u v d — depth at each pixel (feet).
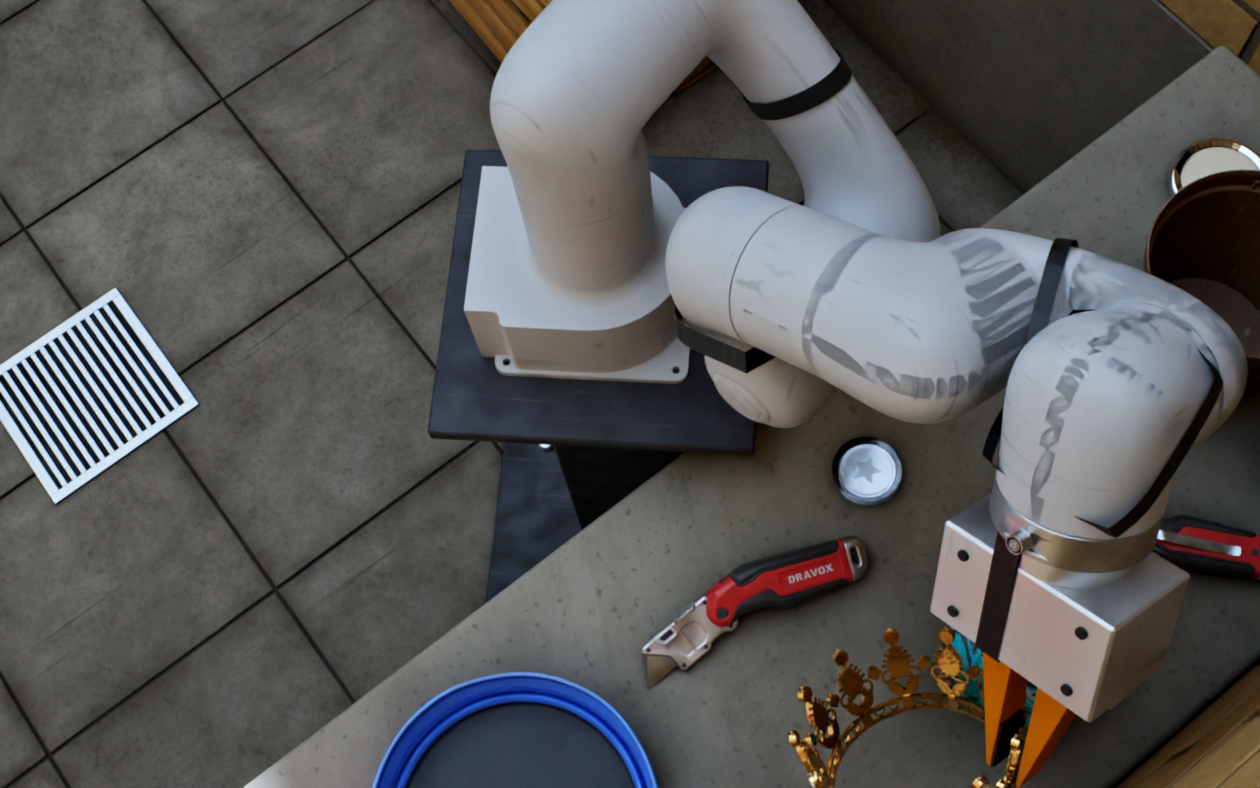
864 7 6.150
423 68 6.409
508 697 3.114
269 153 6.294
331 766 3.120
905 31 5.999
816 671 3.136
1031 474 2.170
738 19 2.630
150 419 5.862
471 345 3.316
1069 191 3.522
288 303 6.027
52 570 5.660
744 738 3.093
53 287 6.113
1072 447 2.099
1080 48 5.066
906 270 2.332
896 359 2.277
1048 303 2.320
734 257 2.509
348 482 5.726
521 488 5.629
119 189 6.270
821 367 2.427
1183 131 3.564
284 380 5.901
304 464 5.764
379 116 6.332
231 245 6.141
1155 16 4.628
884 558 3.218
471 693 3.101
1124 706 3.074
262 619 5.545
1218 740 2.364
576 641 3.189
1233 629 3.120
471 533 5.622
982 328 2.285
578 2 2.529
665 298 3.060
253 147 6.310
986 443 2.275
